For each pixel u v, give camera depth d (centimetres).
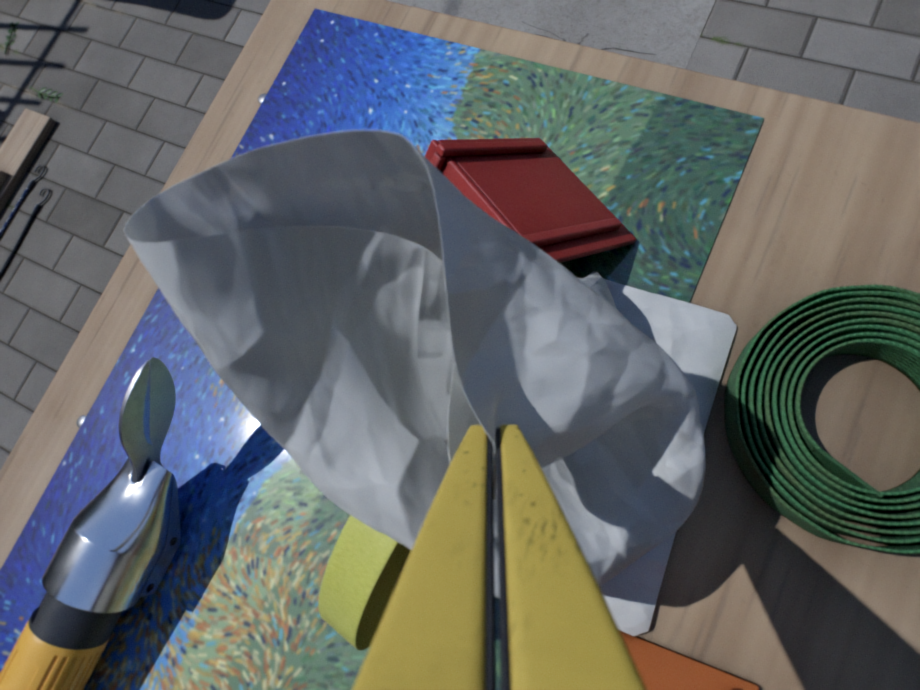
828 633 26.5
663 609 28.1
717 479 29.1
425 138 37.4
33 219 144.9
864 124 32.0
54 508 36.1
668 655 27.1
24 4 166.2
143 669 32.4
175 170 41.1
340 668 30.3
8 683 28.9
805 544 27.6
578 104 35.8
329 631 30.9
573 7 128.3
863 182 31.2
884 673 25.7
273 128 40.1
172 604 33.0
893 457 27.7
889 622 26.2
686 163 33.4
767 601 27.3
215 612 32.4
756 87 33.8
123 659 32.8
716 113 33.8
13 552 35.9
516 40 38.0
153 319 38.2
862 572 26.8
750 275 31.2
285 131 39.8
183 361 36.9
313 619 31.2
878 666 25.8
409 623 9.3
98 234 139.5
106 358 38.3
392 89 38.9
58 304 136.7
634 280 32.3
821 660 26.3
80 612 29.2
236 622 32.0
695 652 27.4
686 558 28.4
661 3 124.1
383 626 9.3
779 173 32.3
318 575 31.8
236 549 33.1
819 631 26.6
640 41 122.8
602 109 35.4
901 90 109.1
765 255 31.3
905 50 110.9
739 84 34.1
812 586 27.1
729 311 31.0
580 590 9.7
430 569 10.3
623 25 124.6
